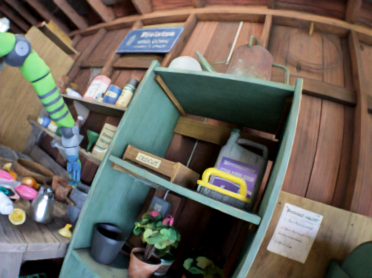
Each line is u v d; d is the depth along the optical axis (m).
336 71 0.810
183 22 1.438
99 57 1.735
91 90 1.187
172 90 0.773
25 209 0.611
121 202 0.719
